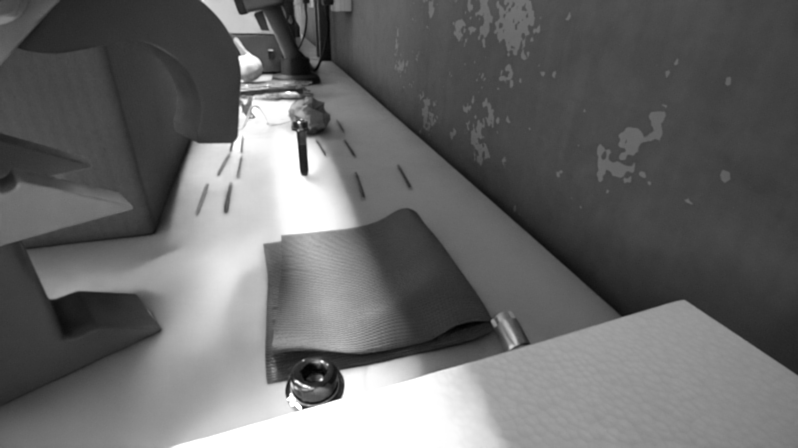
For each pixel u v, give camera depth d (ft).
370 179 1.324
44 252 0.887
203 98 0.629
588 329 0.356
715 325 0.366
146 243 0.936
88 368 0.616
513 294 0.819
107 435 0.523
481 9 1.226
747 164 0.569
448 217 1.107
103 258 0.876
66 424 0.534
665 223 0.706
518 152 1.120
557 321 0.752
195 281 0.818
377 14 2.345
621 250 0.807
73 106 0.799
